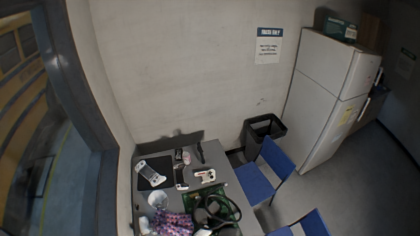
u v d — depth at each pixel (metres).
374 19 1.195
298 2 1.149
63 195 1.549
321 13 1.269
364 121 2.166
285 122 1.995
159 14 0.959
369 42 1.441
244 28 1.212
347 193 1.545
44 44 0.465
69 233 1.151
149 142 1.651
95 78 0.869
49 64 0.538
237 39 1.259
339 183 1.689
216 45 1.243
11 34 1.607
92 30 0.817
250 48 1.346
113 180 0.825
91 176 0.829
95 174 0.844
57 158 2.055
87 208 0.658
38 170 1.771
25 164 1.789
